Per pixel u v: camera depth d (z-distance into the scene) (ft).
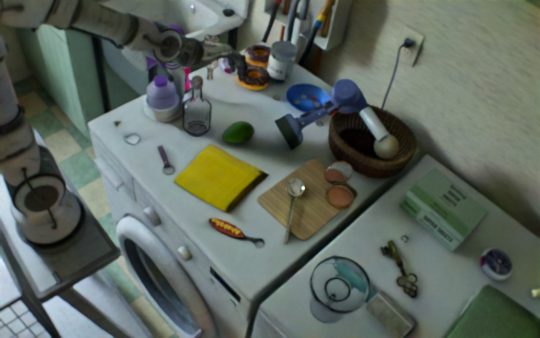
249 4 5.479
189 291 3.791
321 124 4.177
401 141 3.980
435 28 3.782
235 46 5.859
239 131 3.756
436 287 3.114
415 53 4.061
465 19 3.516
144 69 3.338
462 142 4.162
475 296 2.970
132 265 4.904
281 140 3.971
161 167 3.609
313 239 3.300
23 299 2.777
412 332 2.858
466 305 2.934
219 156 3.728
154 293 4.976
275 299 2.939
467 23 3.521
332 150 3.841
